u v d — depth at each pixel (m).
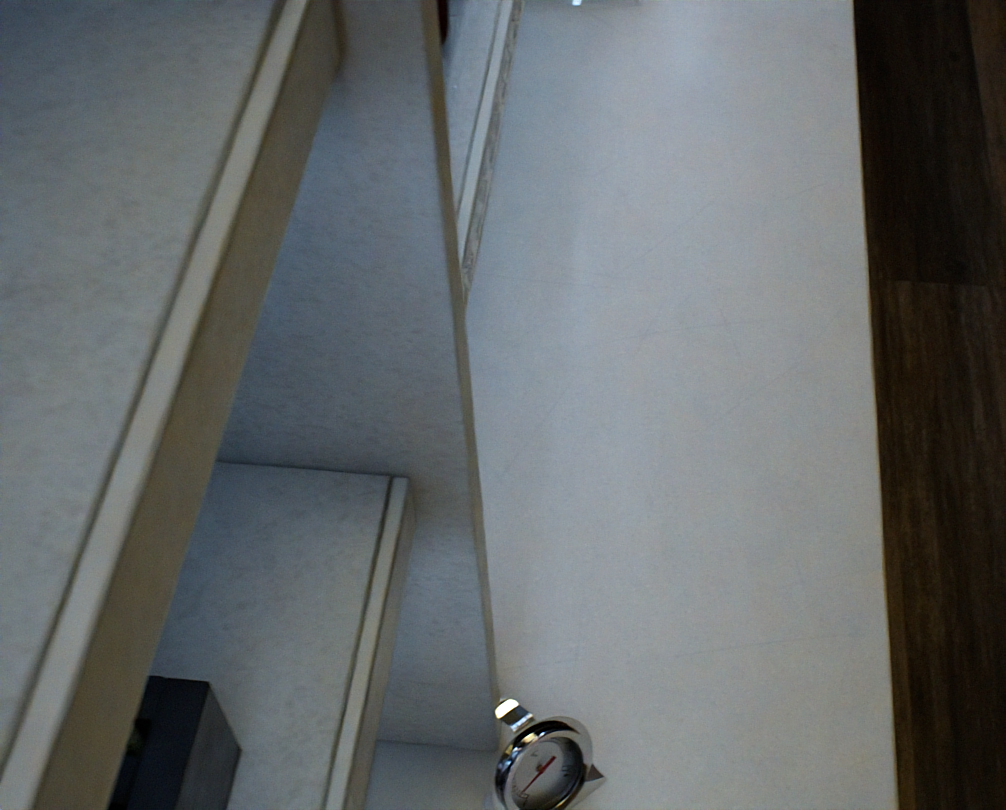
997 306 2.044
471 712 0.684
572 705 0.736
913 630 1.716
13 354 0.260
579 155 1.008
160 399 0.252
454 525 0.545
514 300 0.921
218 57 0.313
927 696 1.660
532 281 0.931
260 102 0.304
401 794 0.709
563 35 1.097
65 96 0.307
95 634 0.222
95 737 0.225
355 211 0.410
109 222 0.281
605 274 0.933
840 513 0.806
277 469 0.522
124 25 0.322
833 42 1.079
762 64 1.065
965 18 2.476
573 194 0.983
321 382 0.480
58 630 0.223
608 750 0.720
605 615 0.769
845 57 1.067
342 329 0.456
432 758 0.720
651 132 1.021
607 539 0.801
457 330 0.453
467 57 0.705
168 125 0.299
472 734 0.706
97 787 0.228
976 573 1.763
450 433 0.495
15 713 0.214
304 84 0.324
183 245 0.276
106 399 0.252
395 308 0.444
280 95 0.308
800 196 0.973
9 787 0.206
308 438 0.509
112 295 0.268
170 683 0.411
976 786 1.588
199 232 0.280
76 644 0.221
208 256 0.274
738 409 0.856
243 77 0.309
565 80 1.062
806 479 0.822
